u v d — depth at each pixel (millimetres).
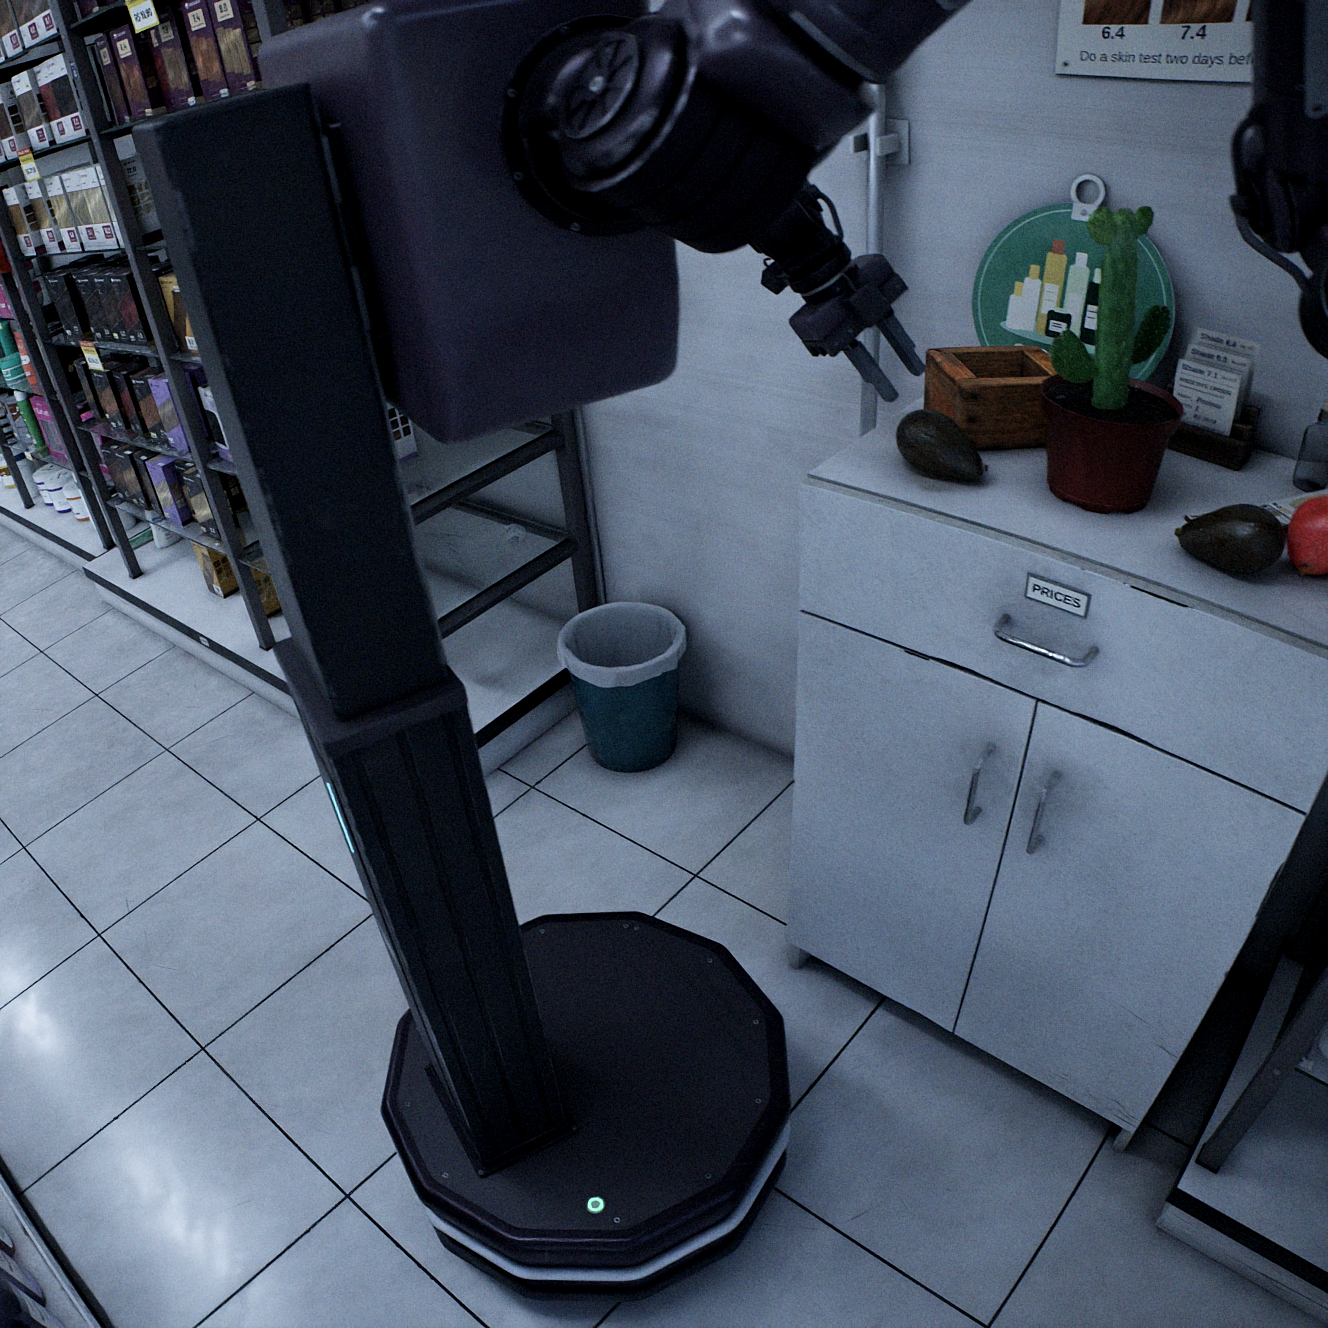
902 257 1213
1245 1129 1031
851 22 331
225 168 489
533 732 2144
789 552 1687
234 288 533
